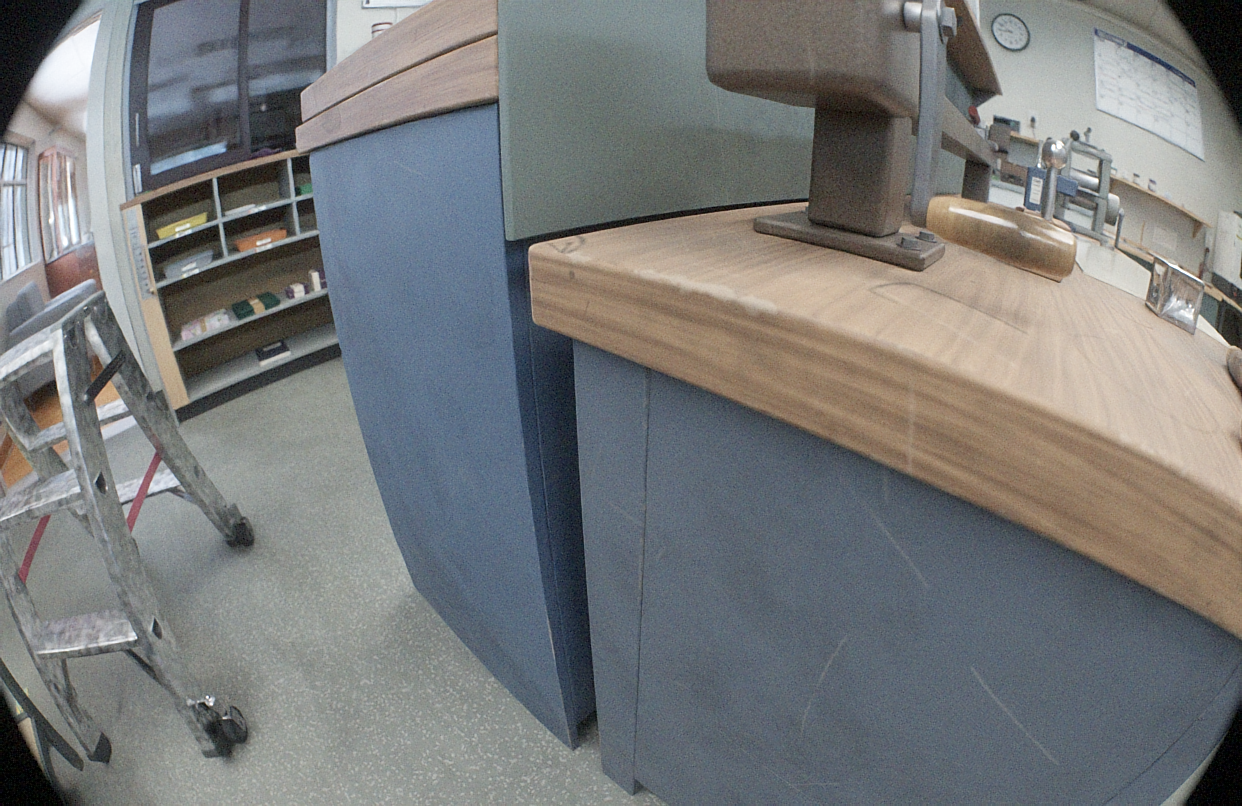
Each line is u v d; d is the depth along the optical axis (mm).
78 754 407
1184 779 84
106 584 880
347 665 860
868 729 282
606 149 347
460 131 337
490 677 876
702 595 353
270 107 1724
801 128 538
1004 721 203
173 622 851
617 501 381
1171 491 107
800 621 294
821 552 265
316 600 994
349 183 526
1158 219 1866
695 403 292
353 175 510
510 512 506
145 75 1120
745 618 329
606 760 671
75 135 2923
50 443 600
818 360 206
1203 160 1314
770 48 205
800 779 355
